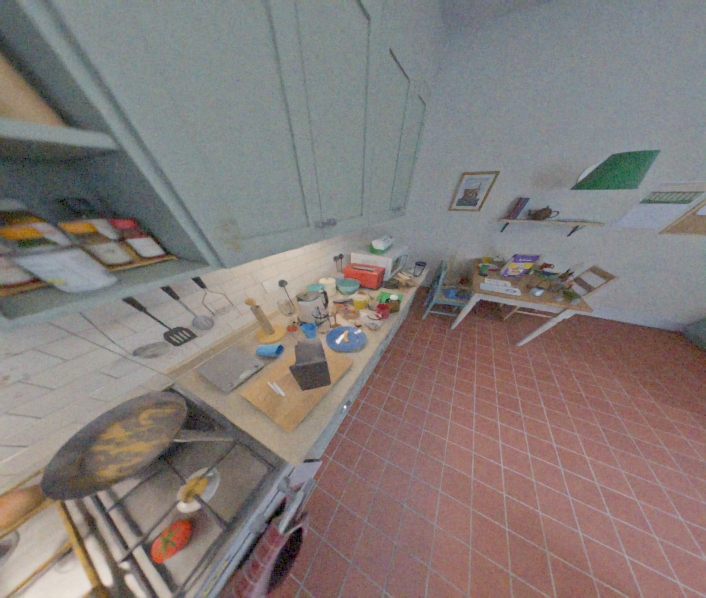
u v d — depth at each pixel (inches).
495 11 48.24
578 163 61.12
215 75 11.29
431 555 31.45
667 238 64.21
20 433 17.69
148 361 24.26
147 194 12.27
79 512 16.39
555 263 82.92
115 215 16.92
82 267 11.18
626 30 44.48
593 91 51.49
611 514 35.30
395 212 47.33
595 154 58.51
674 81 46.17
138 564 13.69
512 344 74.85
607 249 72.56
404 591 28.60
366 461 42.48
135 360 23.02
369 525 34.30
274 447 20.04
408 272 63.86
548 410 52.17
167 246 17.13
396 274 62.36
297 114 16.16
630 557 31.15
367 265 52.26
